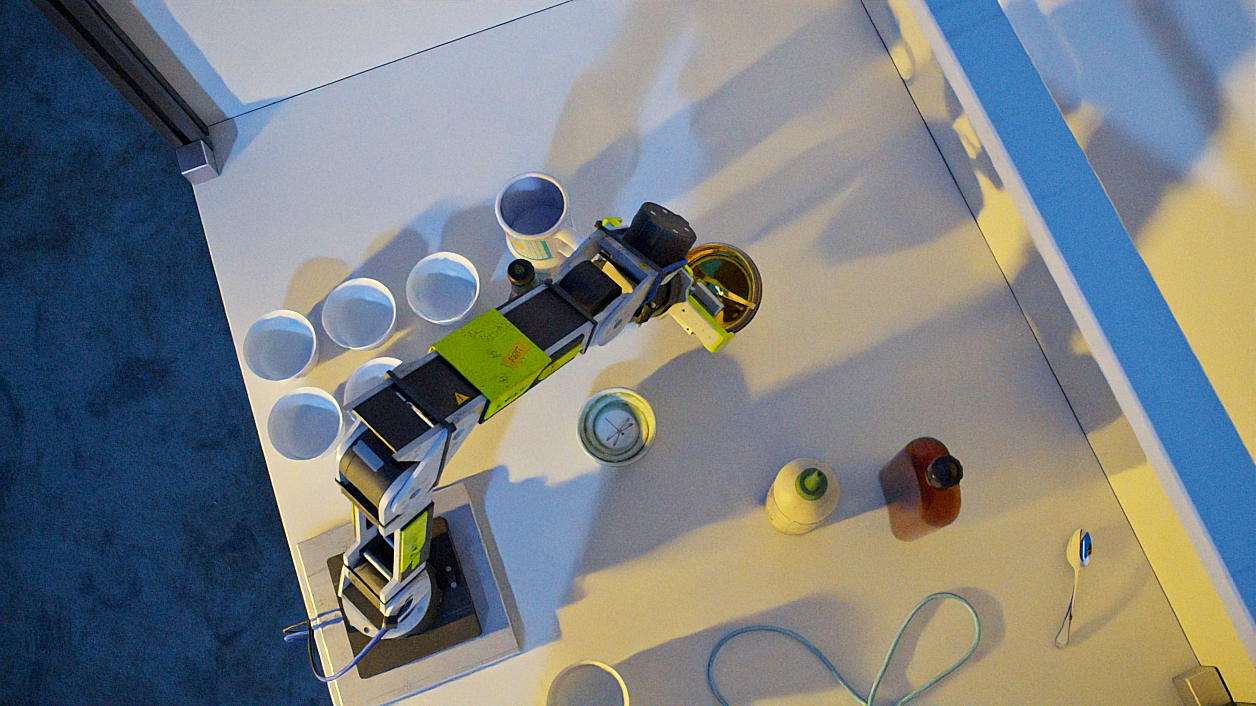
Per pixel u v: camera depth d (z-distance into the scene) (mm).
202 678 1903
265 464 2016
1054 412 1208
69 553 1977
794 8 1375
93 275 2143
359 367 1195
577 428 1195
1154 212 913
